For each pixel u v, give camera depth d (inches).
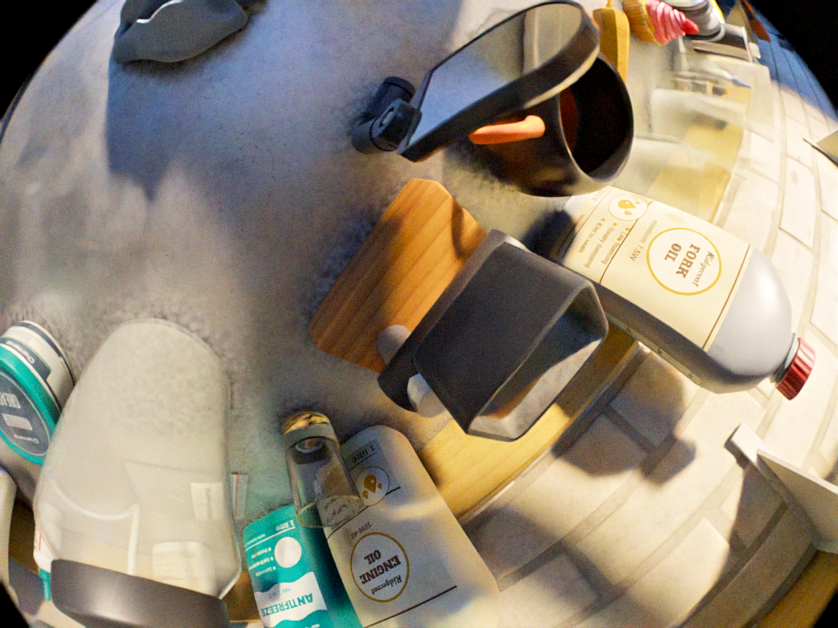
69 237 2.60
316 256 6.04
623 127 4.74
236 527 10.02
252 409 7.38
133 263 3.93
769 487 3.99
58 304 2.97
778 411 4.65
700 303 4.65
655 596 5.13
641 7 2.79
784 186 4.91
